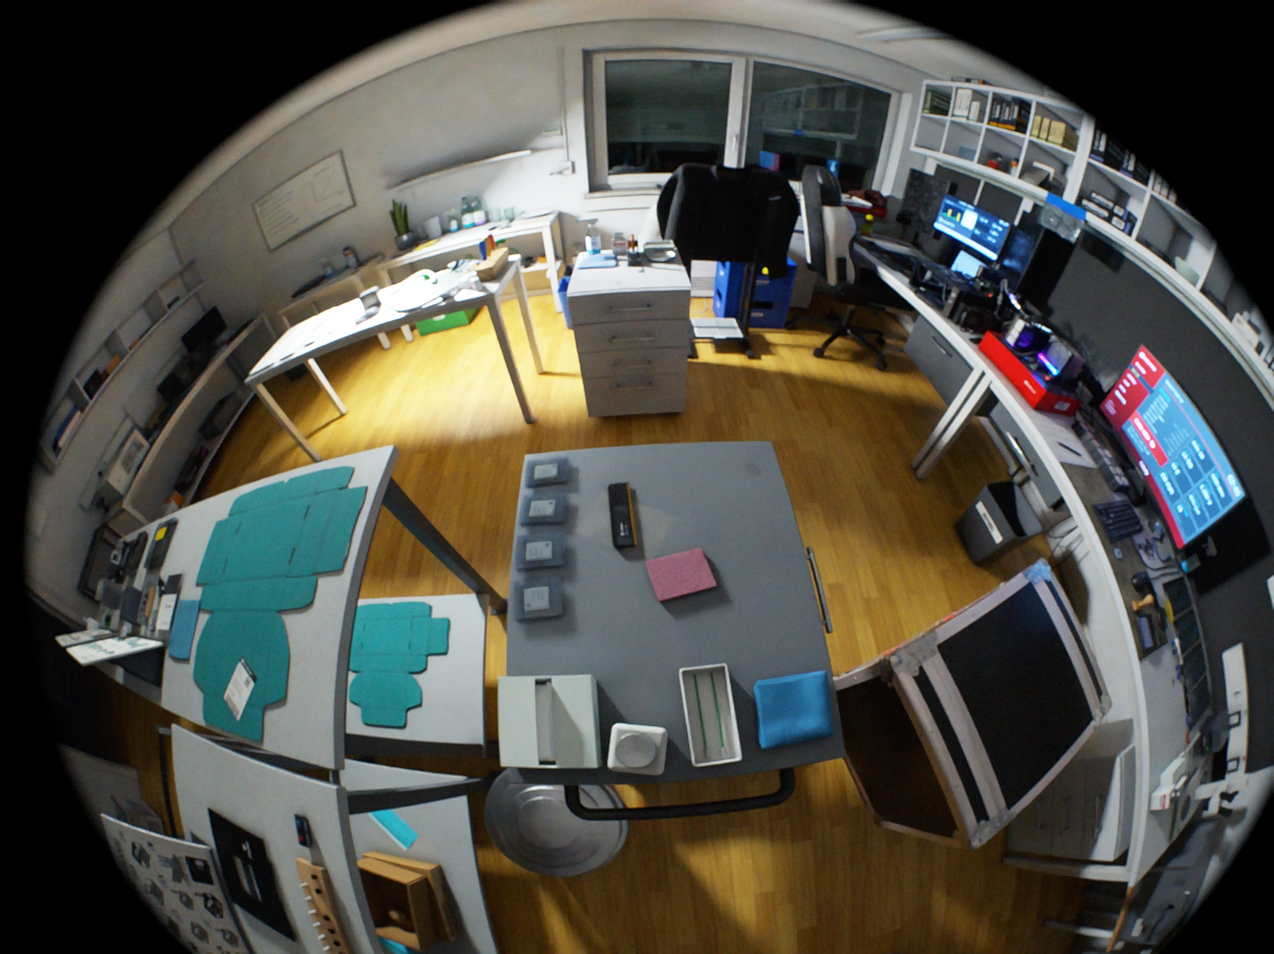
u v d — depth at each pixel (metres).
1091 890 0.659
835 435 1.847
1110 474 0.846
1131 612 0.647
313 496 0.626
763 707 0.520
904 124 0.983
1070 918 0.608
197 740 0.364
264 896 0.234
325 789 0.389
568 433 1.811
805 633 0.581
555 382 1.994
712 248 1.622
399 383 2.071
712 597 0.605
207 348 1.286
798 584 0.616
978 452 1.873
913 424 1.931
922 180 1.319
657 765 0.426
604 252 1.395
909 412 1.978
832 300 2.620
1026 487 1.731
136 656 0.329
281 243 1.221
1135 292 0.549
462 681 1.102
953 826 0.591
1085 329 0.973
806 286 2.234
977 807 0.569
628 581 0.614
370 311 1.125
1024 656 0.719
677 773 0.489
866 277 1.872
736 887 0.986
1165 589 0.674
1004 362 1.047
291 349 1.100
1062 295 1.006
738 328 2.079
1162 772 0.411
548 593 0.599
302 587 0.535
